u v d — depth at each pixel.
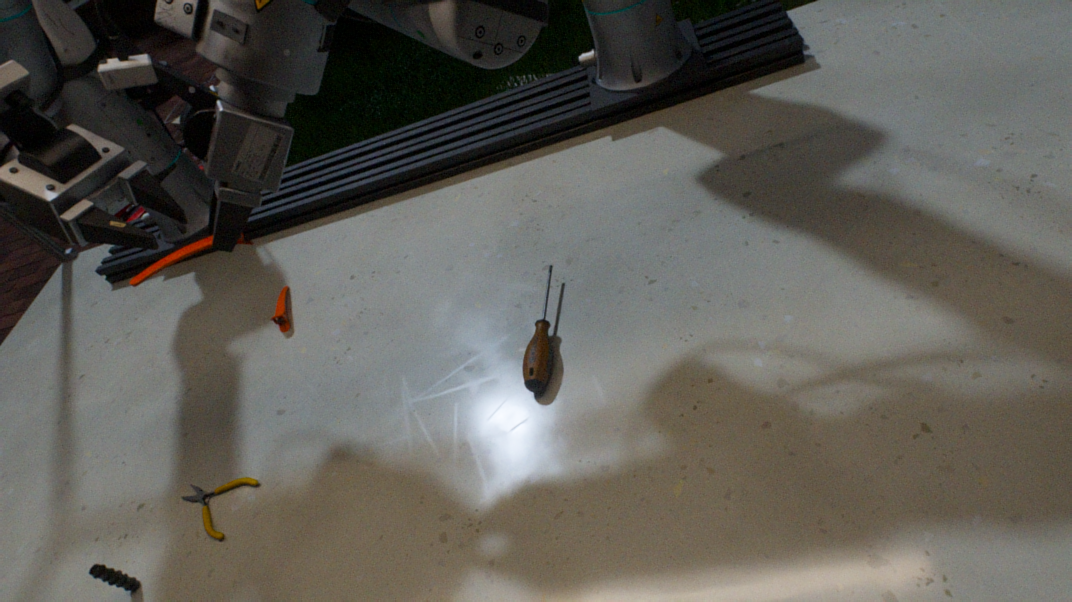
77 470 0.953
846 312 0.660
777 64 0.958
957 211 0.692
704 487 0.595
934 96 0.816
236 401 0.924
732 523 0.565
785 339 0.665
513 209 0.985
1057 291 0.597
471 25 0.474
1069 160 0.684
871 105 0.847
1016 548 0.482
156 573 0.769
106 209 0.610
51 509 0.916
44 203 0.553
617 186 0.929
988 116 0.763
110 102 1.070
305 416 0.852
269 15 0.493
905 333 0.623
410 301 0.930
